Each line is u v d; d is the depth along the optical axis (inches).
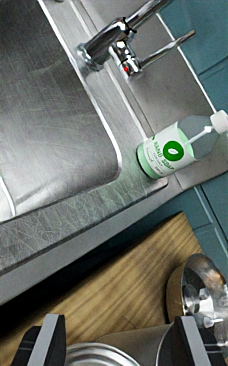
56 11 18.66
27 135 20.35
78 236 12.74
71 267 26.29
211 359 3.97
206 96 19.04
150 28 19.85
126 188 16.35
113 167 17.12
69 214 12.73
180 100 19.97
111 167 17.24
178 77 19.68
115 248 23.54
